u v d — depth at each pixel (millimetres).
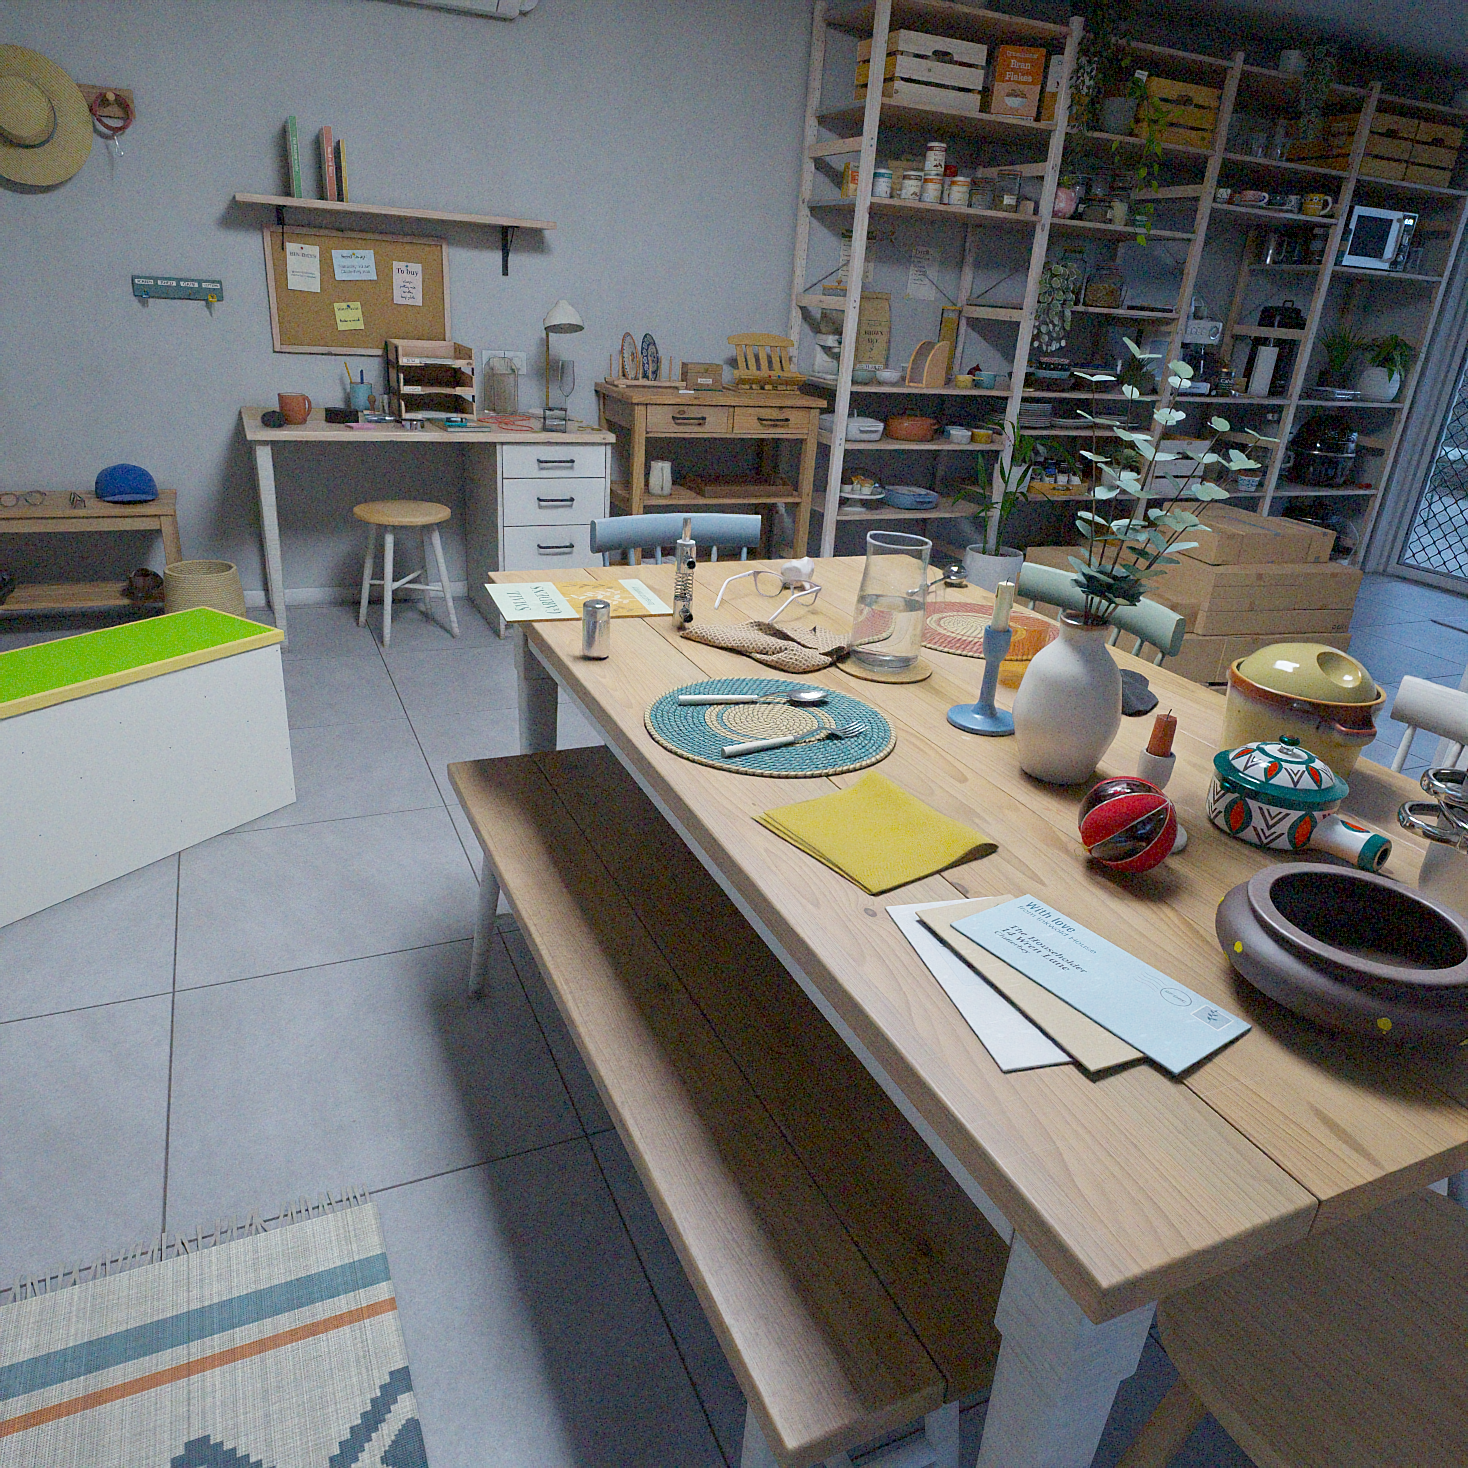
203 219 3539
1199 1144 714
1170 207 4734
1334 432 5537
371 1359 1316
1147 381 4802
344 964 2052
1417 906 889
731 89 4066
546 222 3784
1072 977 866
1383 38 4691
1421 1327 943
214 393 3746
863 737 1313
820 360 4535
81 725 2121
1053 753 1207
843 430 4249
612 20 3811
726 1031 1251
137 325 3577
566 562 3890
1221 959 922
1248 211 4657
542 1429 1256
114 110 3322
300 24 3446
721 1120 1118
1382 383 5464
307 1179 1571
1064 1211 653
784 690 1447
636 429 3956
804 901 963
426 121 3694
